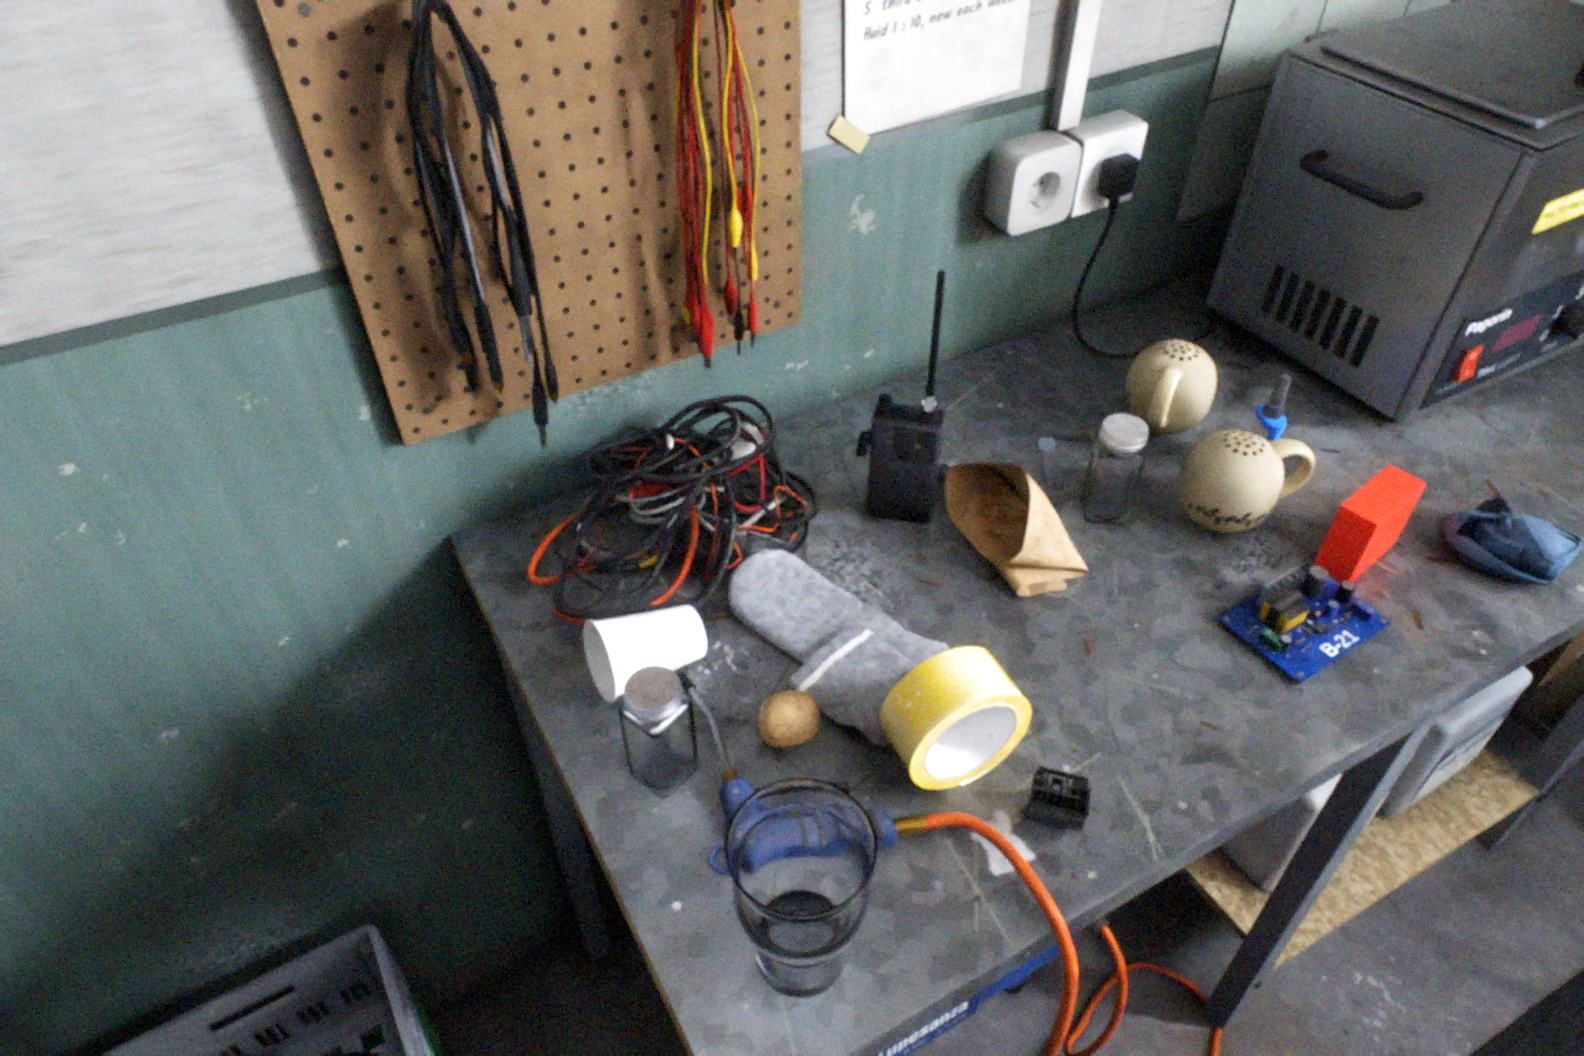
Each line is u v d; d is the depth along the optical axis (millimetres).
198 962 1232
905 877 773
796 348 1120
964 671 778
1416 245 1042
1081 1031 1498
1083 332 1289
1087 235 1240
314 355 867
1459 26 1097
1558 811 1763
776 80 906
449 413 942
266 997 1332
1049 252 1225
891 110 998
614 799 822
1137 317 1311
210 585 946
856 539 1030
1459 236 1004
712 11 843
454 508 1026
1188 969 1573
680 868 780
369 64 745
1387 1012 1530
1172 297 1344
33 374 775
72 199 723
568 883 1432
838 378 1178
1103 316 1314
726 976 722
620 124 860
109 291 767
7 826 995
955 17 973
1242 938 1448
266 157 764
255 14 711
